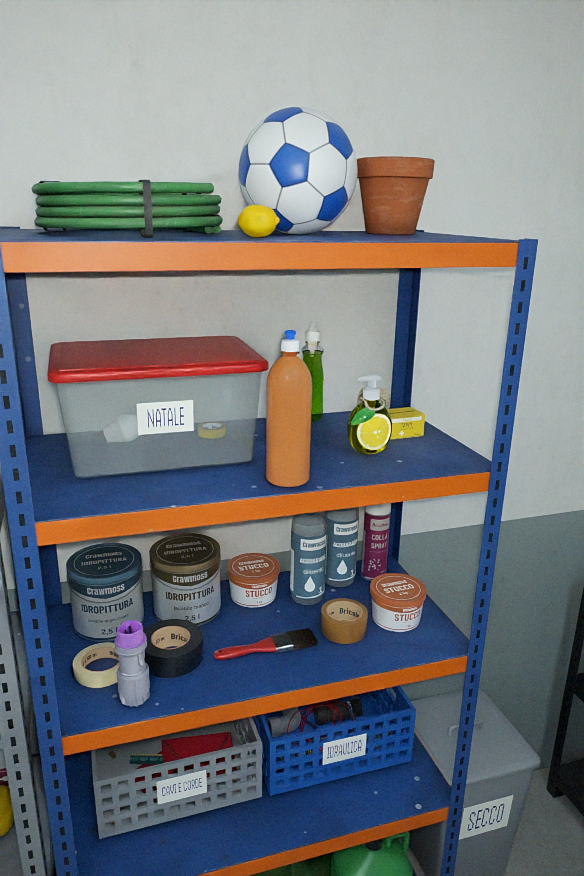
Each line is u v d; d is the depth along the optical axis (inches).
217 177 55.22
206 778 59.87
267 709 51.96
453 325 66.31
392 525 71.47
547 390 72.34
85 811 61.01
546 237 66.27
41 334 55.03
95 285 55.07
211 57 52.24
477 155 61.38
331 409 65.25
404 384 66.38
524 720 88.51
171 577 57.90
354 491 47.93
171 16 50.54
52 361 47.59
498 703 85.92
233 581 62.46
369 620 61.11
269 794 62.51
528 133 62.18
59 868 50.73
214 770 59.54
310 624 60.38
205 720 50.50
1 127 49.55
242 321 59.76
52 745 47.05
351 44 55.02
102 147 51.97
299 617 61.37
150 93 51.77
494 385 70.07
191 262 39.39
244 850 57.59
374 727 63.77
